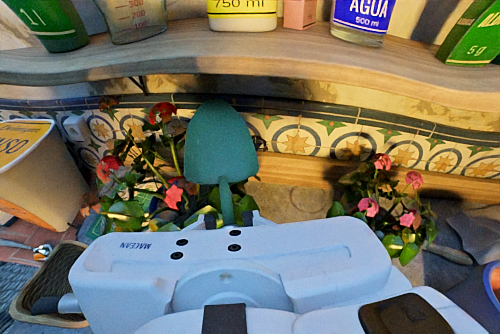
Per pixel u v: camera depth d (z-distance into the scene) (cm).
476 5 20.1
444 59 22.9
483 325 27.8
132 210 32.7
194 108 50.8
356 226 15.2
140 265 12.5
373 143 50.6
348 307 6.7
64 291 40.9
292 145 55.4
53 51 29.5
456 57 22.1
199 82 47.5
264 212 57.5
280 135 53.8
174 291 10.4
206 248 14.0
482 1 19.7
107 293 9.2
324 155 56.1
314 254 13.1
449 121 41.8
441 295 6.6
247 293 10.6
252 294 10.6
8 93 56.1
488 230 47.2
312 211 57.3
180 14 36.3
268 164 58.2
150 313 9.6
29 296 36.4
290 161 56.3
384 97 42.4
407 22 30.2
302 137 53.2
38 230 61.7
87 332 36.3
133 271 11.9
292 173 59.3
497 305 25.7
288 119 50.1
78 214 66.9
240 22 24.9
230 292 10.5
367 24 21.1
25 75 24.3
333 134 51.0
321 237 14.4
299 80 43.8
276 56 20.0
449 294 34.4
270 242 14.4
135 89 50.5
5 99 56.8
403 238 30.9
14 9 26.0
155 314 9.6
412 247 31.4
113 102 32.0
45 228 62.3
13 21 40.0
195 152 24.7
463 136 41.9
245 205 38.5
